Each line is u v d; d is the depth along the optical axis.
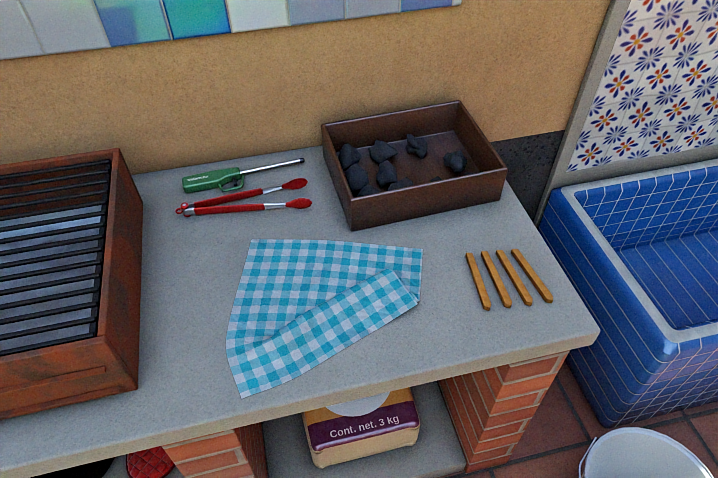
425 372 0.893
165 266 1.037
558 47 1.239
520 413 1.207
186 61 1.052
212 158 1.234
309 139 1.260
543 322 0.950
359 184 1.135
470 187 1.093
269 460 1.423
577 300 0.980
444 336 0.932
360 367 0.894
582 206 1.517
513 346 0.919
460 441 1.441
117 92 1.065
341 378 0.881
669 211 1.705
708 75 1.392
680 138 1.549
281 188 1.164
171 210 1.137
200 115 1.146
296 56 1.099
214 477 1.055
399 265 1.034
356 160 1.207
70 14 0.934
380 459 1.423
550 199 1.577
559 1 1.153
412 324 0.948
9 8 0.906
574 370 1.625
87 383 0.822
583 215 1.480
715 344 1.235
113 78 1.042
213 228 1.102
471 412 1.297
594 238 1.427
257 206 1.116
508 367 1.017
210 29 1.009
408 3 1.065
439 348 0.917
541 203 1.633
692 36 1.285
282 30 1.052
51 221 0.924
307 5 1.020
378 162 1.216
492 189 1.117
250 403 0.854
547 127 1.418
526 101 1.335
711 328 1.242
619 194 1.576
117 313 0.837
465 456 1.420
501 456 1.414
